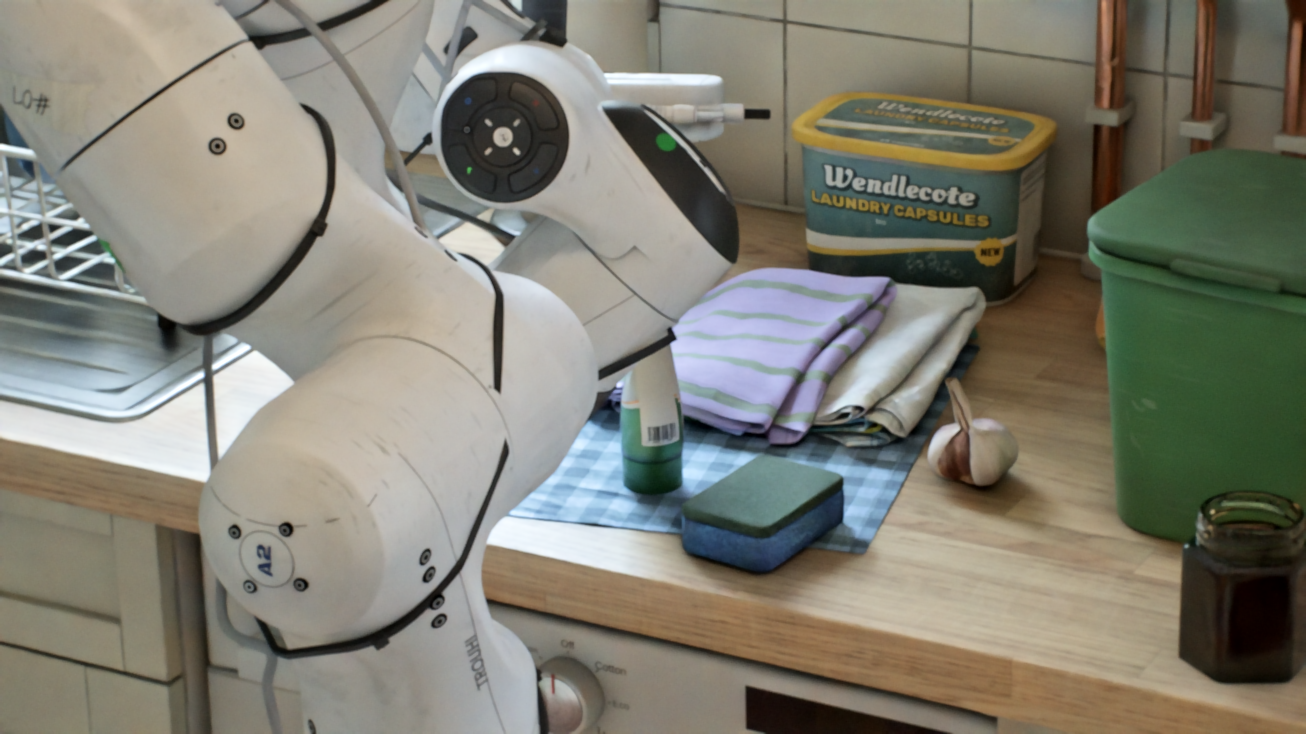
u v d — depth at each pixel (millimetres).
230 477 1571
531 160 1882
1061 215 2683
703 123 2087
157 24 1613
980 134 2598
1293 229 2175
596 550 2242
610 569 2217
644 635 2317
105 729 2528
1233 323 2148
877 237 2612
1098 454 2363
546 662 2343
